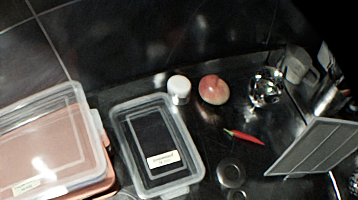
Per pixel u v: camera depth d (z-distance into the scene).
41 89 0.593
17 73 0.521
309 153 0.364
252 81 0.520
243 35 0.496
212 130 0.591
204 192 0.565
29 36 0.433
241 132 0.554
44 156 0.620
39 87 0.584
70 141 0.611
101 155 0.581
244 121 0.571
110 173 0.566
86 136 0.605
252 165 0.543
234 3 0.389
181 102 0.613
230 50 0.557
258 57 0.559
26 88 0.575
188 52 0.559
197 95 0.622
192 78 0.637
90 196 0.625
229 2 0.388
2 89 0.553
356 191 0.385
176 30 0.482
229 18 0.440
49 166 0.610
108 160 0.574
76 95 0.648
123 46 0.515
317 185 0.473
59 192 0.589
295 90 0.538
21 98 0.603
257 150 0.546
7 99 0.590
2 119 0.656
